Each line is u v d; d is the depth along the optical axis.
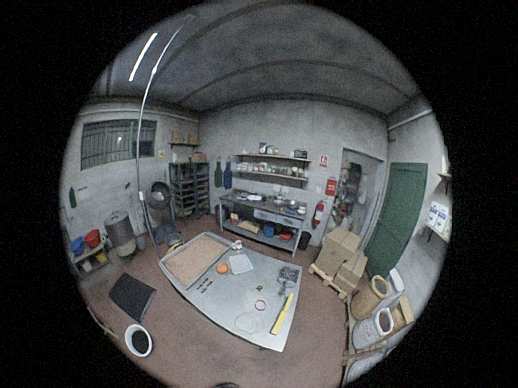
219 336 0.647
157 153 1.953
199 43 0.412
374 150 1.276
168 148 2.195
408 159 0.574
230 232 2.634
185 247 0.913
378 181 1.449
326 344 0.462
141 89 0.761
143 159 1.654
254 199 2.290
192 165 3.075
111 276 0.558
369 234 1.629
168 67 0.630
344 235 1.446
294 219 1.751
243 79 1.373
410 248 0.438
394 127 0.727
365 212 1.985
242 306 0.522
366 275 1.249
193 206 2.768
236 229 2.431
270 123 2.053
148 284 0.914
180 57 0.540
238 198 2.311
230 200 2.187
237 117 2.301
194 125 2.687
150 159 1.824
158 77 0.727
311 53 0.555
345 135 1.500
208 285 0.627
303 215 1.780
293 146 2.004
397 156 0.845
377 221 1.435
